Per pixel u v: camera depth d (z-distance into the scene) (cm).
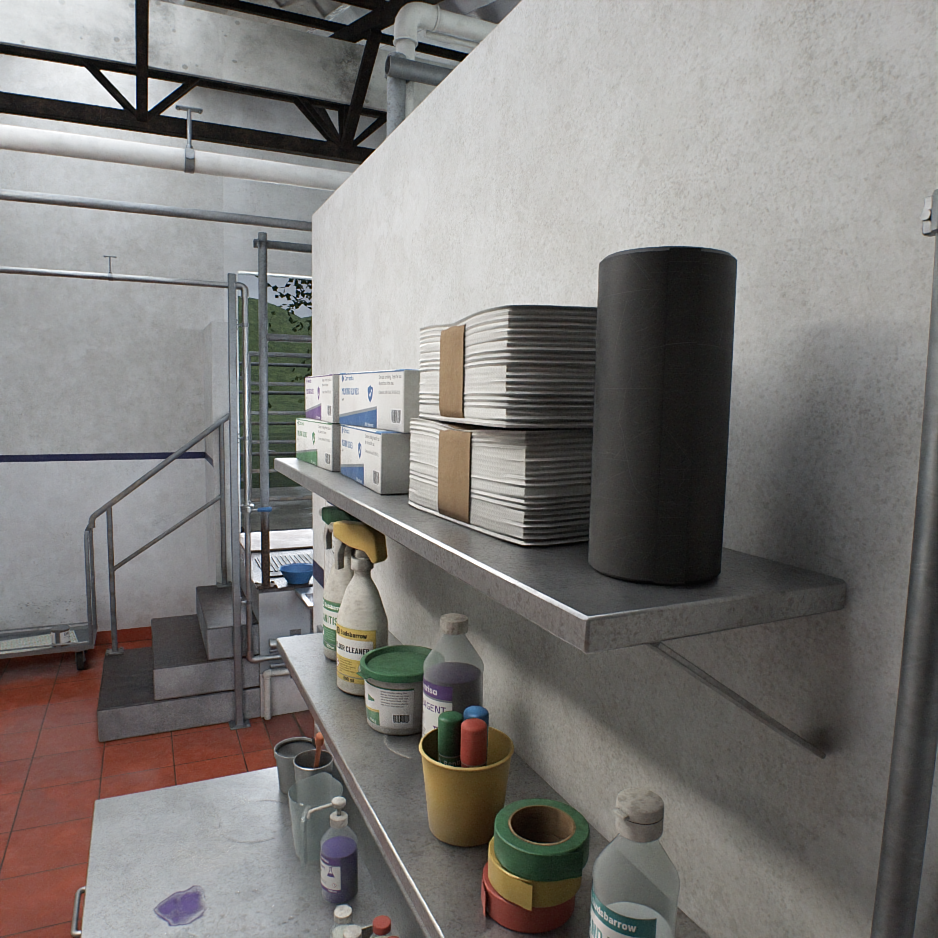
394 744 86.3
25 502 473.7
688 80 55.6
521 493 51.9
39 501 477.3
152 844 149.2
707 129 54.0
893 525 41.3
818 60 44.7
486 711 70.0
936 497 34.9
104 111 244.4
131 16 231.9
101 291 480.6
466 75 93.3
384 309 127.3
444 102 100.2
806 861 47.2
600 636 35.9
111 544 431.3
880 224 41.4
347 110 277.2
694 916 57.4
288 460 116.5
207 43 242.8
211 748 359.5
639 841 46.3
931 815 39.3
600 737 69.3
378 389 82.8
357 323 143.4
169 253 496.4
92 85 464.8
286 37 253.7
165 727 374.2
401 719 87.9
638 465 41.6
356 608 99.2
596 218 67.6
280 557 461.8
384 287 127.0
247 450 373.0
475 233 92.1
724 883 54.3
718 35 52.5
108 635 504.5
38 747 353.8
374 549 97.9
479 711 69.7
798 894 47.9
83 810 301.2
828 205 44.6
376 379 83.3
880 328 41.7
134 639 512.3
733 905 53.4
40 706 400.6
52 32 222.8
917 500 36.0
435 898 59.4
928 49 38.2
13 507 470.9
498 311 51.1
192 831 154.3
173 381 506.3
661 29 58.3
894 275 40.7
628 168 63.0
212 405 453.7
